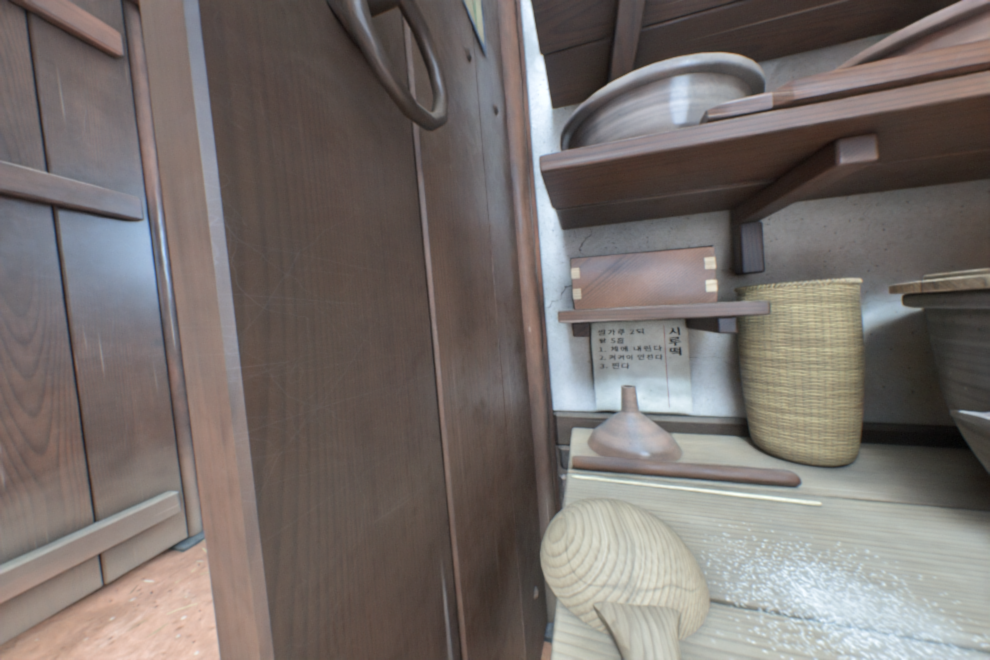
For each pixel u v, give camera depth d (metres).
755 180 0.399
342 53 0.180
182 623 0.638
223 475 0.120
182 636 0.611
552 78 0.510
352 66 0.187
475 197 0.370
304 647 0.134
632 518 0.278
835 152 0.304
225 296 0.116
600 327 0.588
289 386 0.136
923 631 0.207
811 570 0.258
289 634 0.128
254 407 0.121
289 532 0.131
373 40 0.148
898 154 0.345
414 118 0.186
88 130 0.744
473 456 0.312
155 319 0.837
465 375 0.307
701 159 0.334
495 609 0.340
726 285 0.542
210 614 0.655
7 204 0.629
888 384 0.490
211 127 0.114
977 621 0.212
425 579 0.222
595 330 0.591
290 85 0.146
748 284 0.533
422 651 0.213
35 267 0.656
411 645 0.202
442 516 0.250
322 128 0.162
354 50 0.190
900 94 0.261
